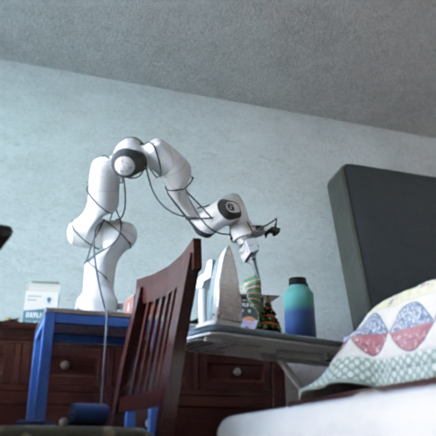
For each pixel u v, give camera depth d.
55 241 2.968
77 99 3.298
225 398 2.484
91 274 2.063
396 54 3.205
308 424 0.616
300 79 3.420
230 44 3.123
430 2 2.831
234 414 2.479
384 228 3.320
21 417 2.220
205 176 3.380
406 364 1.341
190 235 3.216
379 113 3.769
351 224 3.276
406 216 3.422
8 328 2.281
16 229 2.928
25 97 3.202
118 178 2.062
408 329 1.362
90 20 2.946
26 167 3.060
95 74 3.370
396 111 3.747
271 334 1.889
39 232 2.959
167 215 3.216
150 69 3.327
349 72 3.357
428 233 3.408
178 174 2.018
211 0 2.816
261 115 3.666
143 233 3.134
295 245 3.404
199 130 3.481
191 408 2.432
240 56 3.218
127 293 2.989
